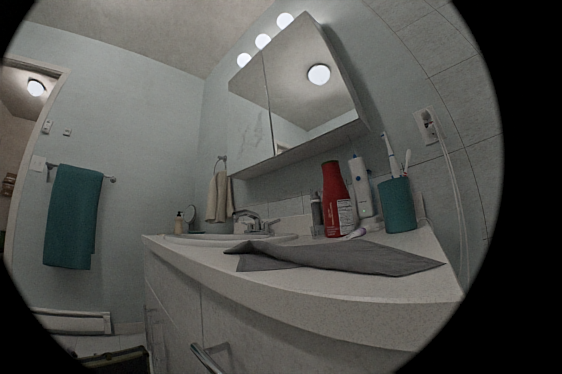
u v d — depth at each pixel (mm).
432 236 145
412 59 411
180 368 238
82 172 965
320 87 579
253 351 125
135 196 1255
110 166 1191
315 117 578
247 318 145
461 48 267
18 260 544
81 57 1179
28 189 729
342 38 660
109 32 1276
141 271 1086
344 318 71
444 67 322
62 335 524
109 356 316
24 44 781
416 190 378
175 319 290
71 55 1112
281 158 723
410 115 419
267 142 751
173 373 264
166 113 1649
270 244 223
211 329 186
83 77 1173
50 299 595
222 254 280
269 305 115
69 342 498
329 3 737
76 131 1066
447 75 316
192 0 1165
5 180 1648
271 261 201
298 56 694
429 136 362
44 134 883
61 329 531
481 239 198
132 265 1063
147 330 362
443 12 292
